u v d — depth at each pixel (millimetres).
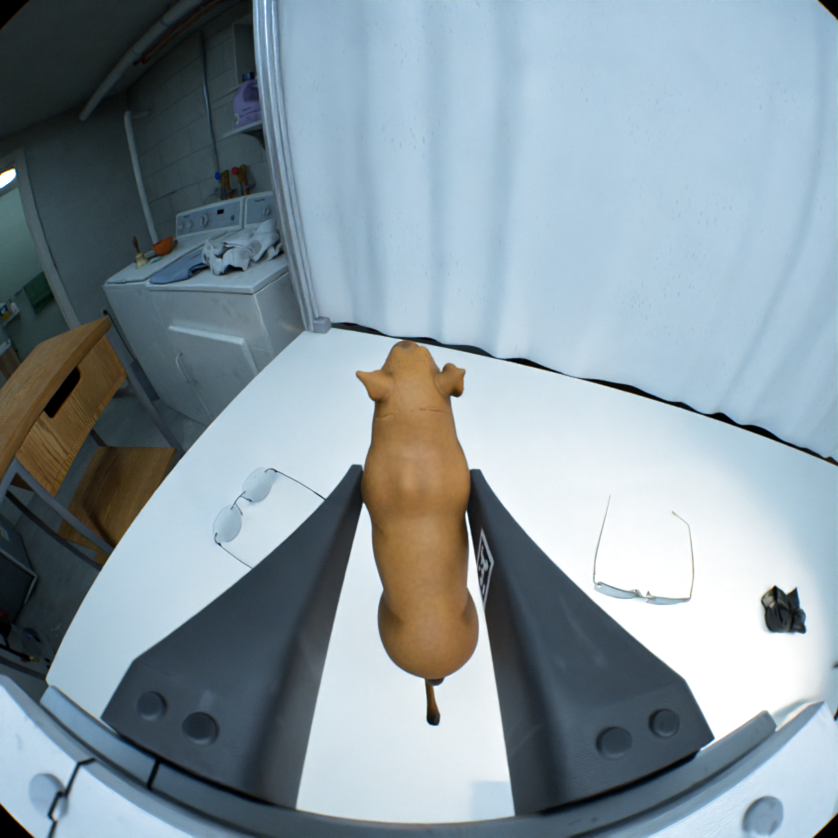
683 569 322
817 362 322
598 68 232
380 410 85
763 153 190
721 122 202
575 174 362
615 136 292
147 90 939
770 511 347
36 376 477
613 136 294
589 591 326
